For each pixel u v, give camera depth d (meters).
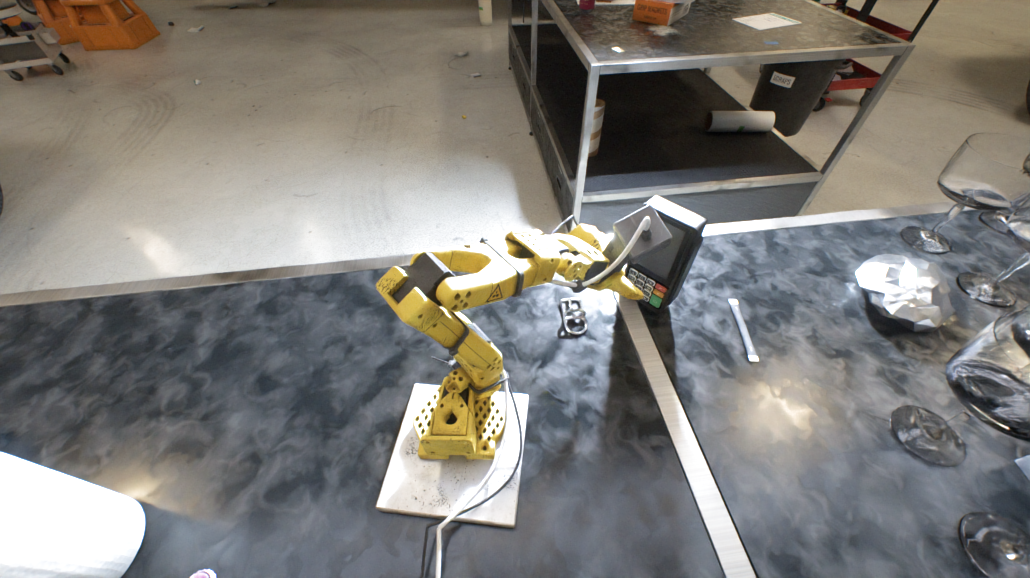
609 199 1.676
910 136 2.588
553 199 2.175
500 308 0.611
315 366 0.546
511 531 0.414
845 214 0.753
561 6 1.707
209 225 2.057
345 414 0.500
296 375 0.537
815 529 0.412
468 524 0.418
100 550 0.367
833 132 2.633
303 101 3.031
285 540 0.410
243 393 0.521
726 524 0.416
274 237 1.989
